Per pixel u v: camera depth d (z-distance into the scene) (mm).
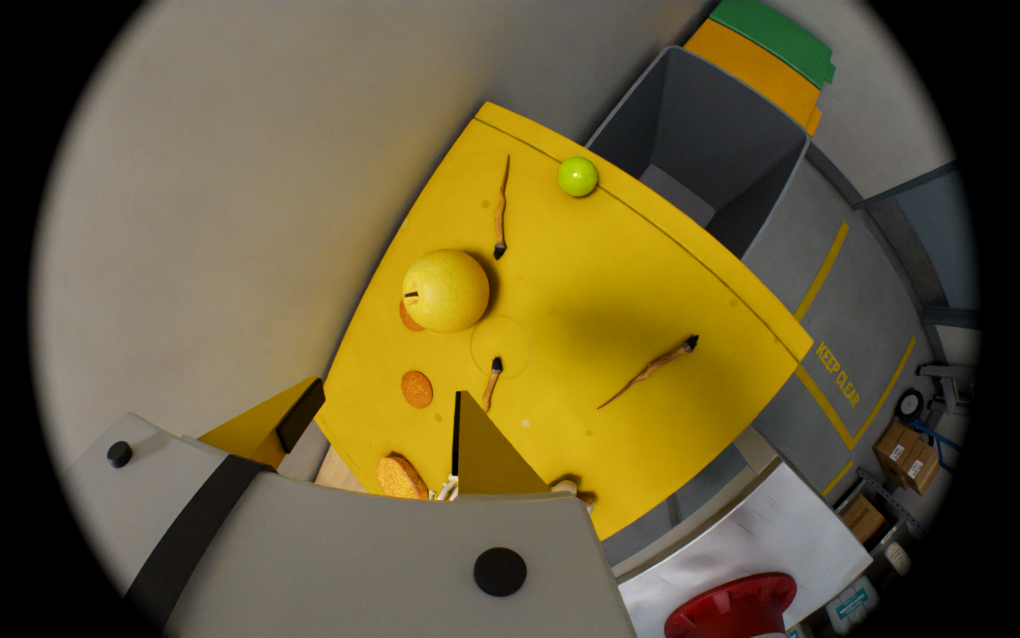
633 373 244
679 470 227
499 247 276
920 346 436
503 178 274
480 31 206
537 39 259
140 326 117
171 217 112
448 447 325
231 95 100
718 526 200
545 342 274
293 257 243
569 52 312
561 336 268
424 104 239
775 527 171
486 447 75
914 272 432
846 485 650
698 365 221
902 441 397
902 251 475
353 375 383
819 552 133
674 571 216
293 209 210
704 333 218
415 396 334
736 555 187
